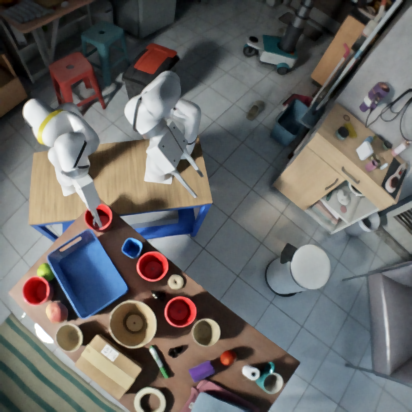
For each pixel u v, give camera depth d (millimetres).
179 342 957
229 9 3034
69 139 627
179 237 1858
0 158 1823
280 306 1797
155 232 1691
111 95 2202
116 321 908
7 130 1918
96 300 954
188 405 867
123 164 1282
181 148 762
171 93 666
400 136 1424
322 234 2055
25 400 1306
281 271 1606
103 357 829
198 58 2545
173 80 699
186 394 887
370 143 1474
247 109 2386
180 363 928
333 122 1481
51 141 662
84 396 1373
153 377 892
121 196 1222
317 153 1537
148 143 1346
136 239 1073
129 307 943
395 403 1647
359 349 1759
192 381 909
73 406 1342
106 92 2206
